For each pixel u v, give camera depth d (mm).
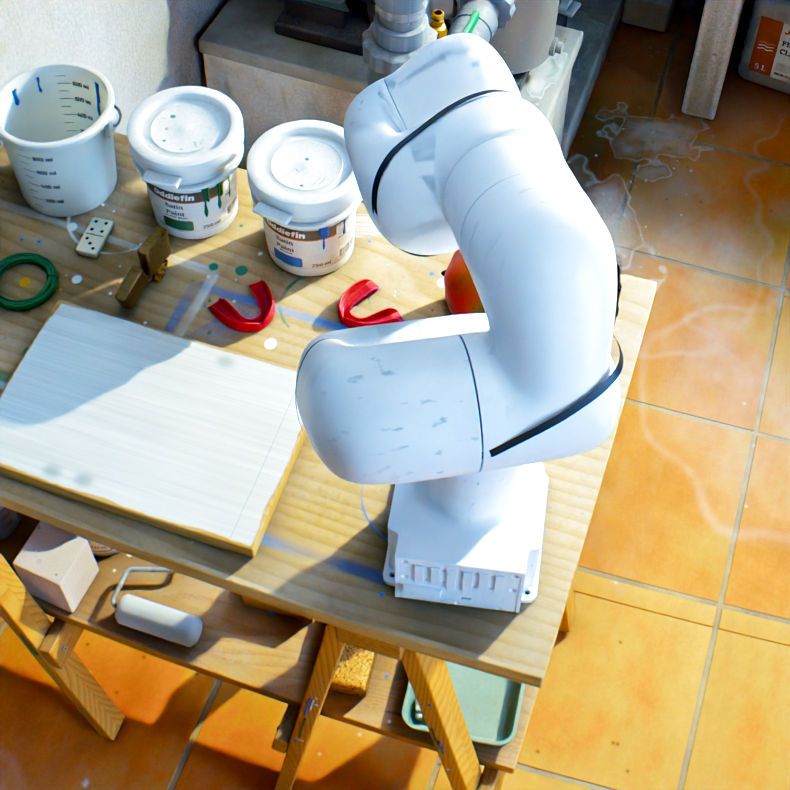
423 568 982
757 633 1789
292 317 1231
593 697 1690
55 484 1039
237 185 1353
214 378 1146
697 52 2526
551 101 2117
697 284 2296
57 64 1298
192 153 1220
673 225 2399
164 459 1074
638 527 1909
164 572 1452
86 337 1160
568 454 715
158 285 1238
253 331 1210
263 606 1428
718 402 2104
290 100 2180
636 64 2739
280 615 1433
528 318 672
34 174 1238
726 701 1703
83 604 1403
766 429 2072
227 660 1379
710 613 1808
